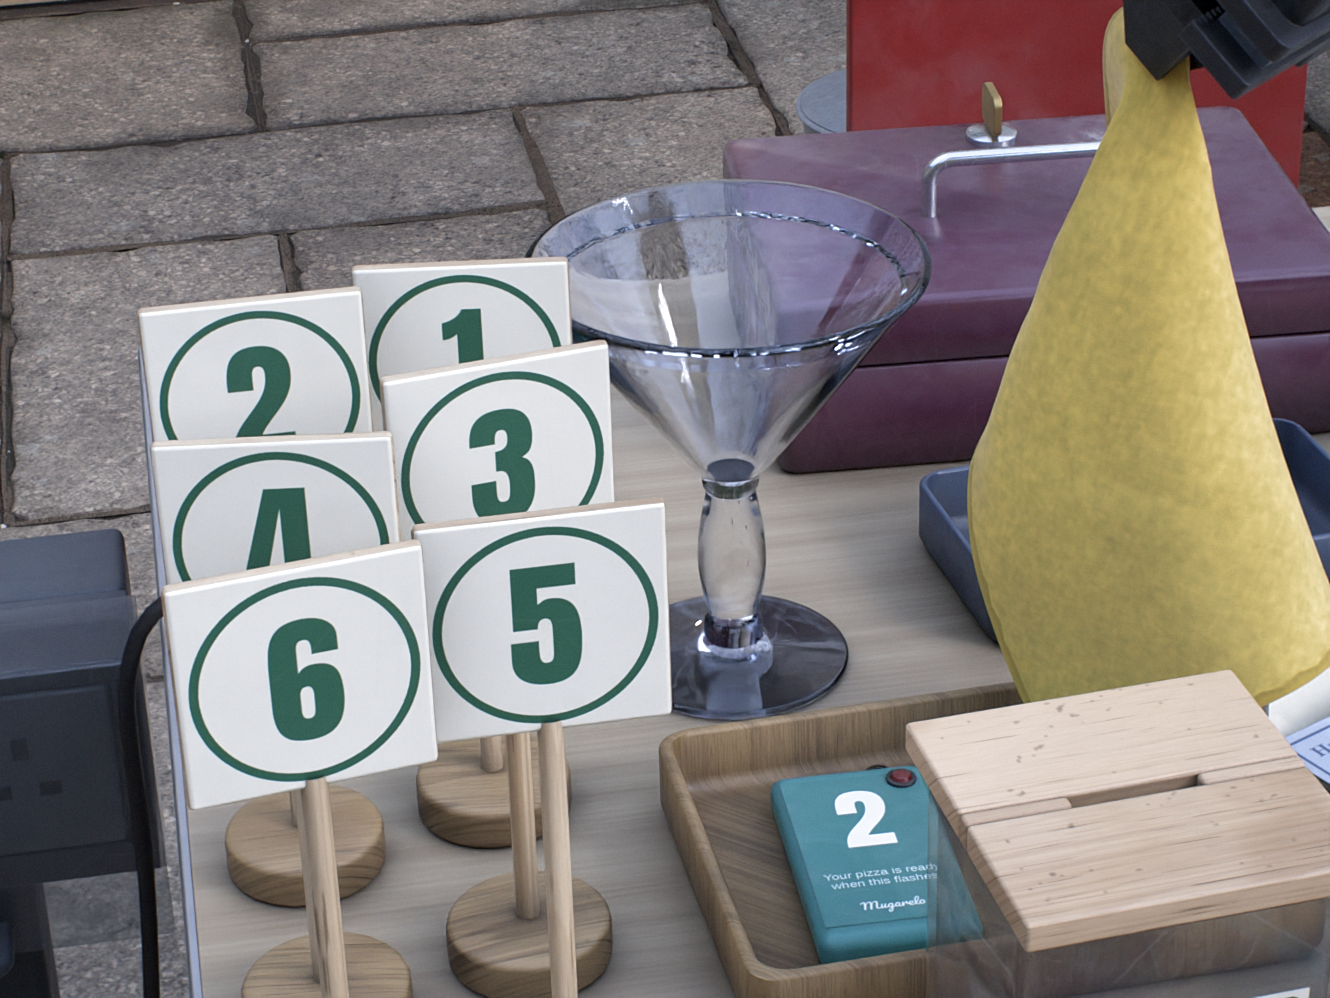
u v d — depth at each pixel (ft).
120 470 9.688
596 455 3.179
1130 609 3.459
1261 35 2.987
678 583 4.161
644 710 2.967
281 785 2.850
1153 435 3.368
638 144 11.865
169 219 11.365
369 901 3.557
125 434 9.898
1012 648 3.589
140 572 9.135
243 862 3.546
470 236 11.162
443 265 3.362
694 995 3.392
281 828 3.586
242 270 10.961
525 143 11.914
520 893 3.407
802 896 3.467
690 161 11.708
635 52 12.717
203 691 2.777
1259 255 4.387
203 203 11.485
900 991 3.300
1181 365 3.334
